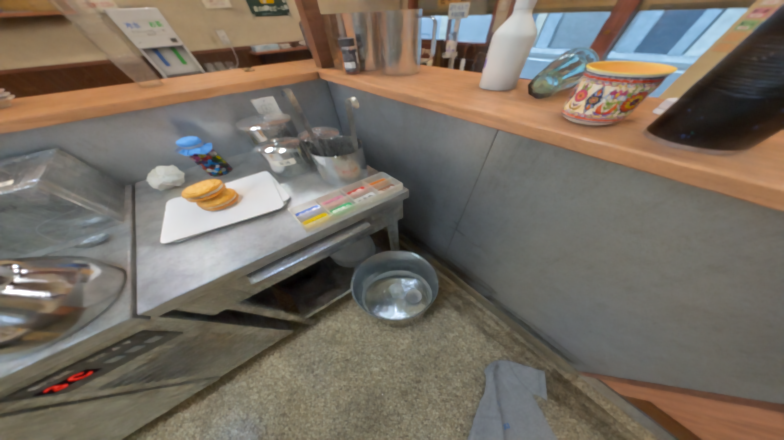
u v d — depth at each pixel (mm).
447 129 503
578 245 443
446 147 543
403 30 526
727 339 350
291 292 818
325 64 733
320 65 733
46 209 433
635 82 258
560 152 356
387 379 843
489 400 778
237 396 822
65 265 353
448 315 1009
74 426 485
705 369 410
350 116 456
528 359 872
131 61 1804
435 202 756
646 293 401
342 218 511
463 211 671
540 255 541
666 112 271
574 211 403
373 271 913
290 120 660
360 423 755
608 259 414
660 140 275
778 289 271
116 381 462
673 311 385
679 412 551
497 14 2020
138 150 620
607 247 400
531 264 589
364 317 1017
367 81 583
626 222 350
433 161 618
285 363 894
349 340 948
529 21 380
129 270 427
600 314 519
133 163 634
